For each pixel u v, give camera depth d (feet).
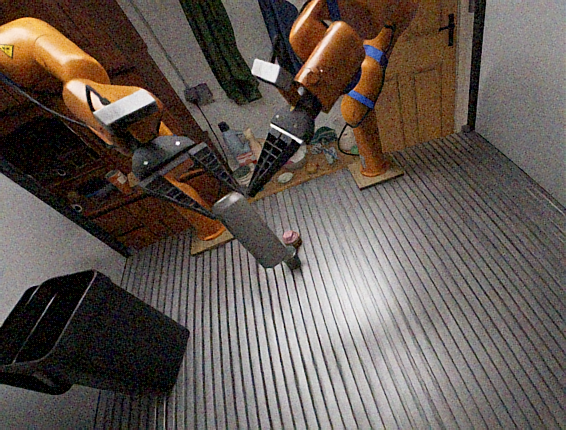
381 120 6.438
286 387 2.272
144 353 2.083
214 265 3.051
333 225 3.220
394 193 3.346
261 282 2.844
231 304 2.740
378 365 2.279
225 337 2.549
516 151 3.328
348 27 1.317
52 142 4.171
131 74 3.435
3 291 1.909
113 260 3.095
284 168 5.536
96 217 4.238
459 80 6.252
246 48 4.397
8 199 2.149
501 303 2.457
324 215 3.269
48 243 2.385
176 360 2.393
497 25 2.682
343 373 2.275
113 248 3.136
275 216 3.365
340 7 1.524
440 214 3.086
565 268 2.606
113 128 1.206
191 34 3.969
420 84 6.071
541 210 2.995
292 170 5.459
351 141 5.491
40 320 1.754
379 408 2.145
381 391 2.171
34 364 1.453
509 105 3.075
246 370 2.359
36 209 2.370
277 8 4.010
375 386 2.195
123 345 1.918
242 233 1.595
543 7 2.147
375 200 3.315
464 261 2.727
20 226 2.182
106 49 3.045
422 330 2.442
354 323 2.493
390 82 5.803
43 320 1.771
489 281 2.588
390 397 2.143
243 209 1.548
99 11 2.890
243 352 2.451
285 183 5.246
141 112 1.268
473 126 3.887
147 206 4.467
